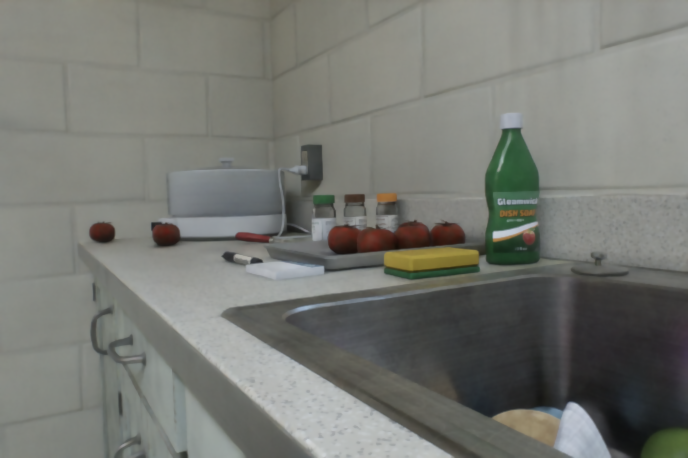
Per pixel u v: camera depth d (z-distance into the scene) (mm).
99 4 1533
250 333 424
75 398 1539
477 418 249
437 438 229
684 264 668
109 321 1303
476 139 992
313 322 519
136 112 1595
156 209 1634
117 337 1153
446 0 1043
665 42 691
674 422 560
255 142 1790
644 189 727
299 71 1624
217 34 1710
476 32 978
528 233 784
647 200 704
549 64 849
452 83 1041
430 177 1113
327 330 526
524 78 890
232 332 431
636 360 596
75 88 1509
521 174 777
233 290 630
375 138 1284
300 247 1002
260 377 321
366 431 243
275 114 1800
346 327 537
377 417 258
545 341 677
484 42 962
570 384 666
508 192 775
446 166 1068
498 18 931
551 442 549
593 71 780
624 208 733
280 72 1746
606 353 627
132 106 1588
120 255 1079
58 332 1511
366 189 1332
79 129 1518
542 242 855
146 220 1620
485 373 633
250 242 1317
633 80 729
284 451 253
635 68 726
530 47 875
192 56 1672
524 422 573
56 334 1508
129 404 1063
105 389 1483
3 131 1429
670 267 683
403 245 898
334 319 531
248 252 1072
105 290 1273
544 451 215
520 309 666
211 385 360
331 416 261
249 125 1776
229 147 1744
